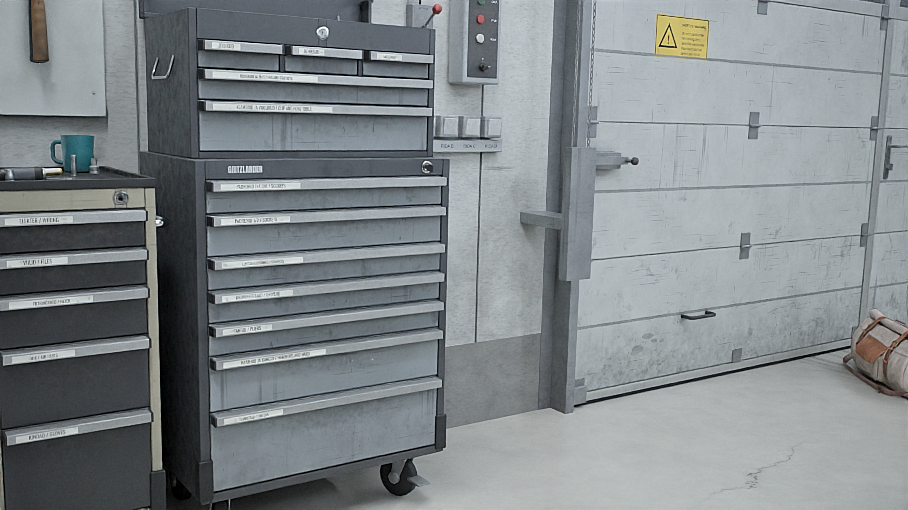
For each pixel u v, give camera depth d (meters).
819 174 4.117
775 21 3.796
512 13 3.093
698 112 3.607
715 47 3.610
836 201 4.221
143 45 2.425
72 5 2.285
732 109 3.720
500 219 3.188
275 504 2.536
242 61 2.145
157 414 2.080
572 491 2.675
